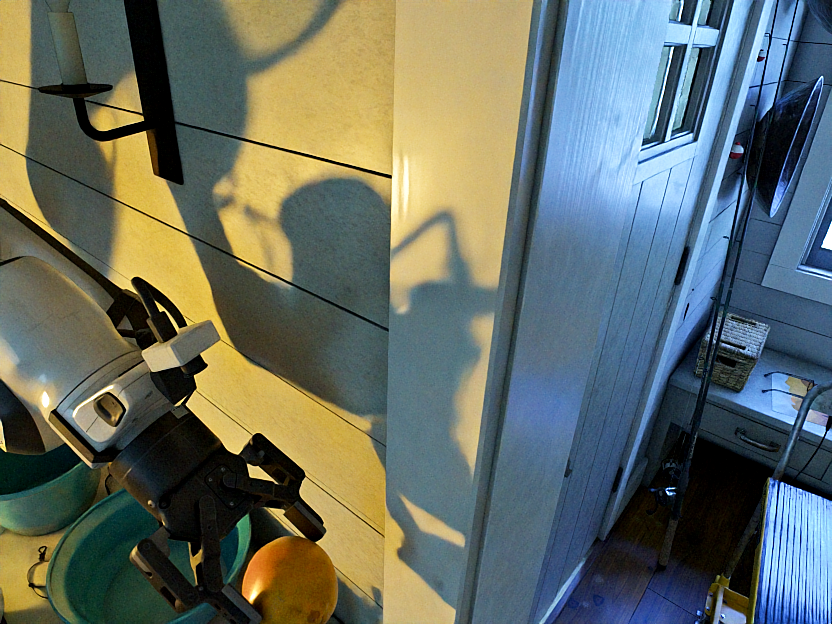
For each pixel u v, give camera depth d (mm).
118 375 386
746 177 1581
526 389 385
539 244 319
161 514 395
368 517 547
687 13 846
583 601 1696
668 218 1145
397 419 422
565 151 304
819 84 1501
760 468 2255
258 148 453
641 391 1587
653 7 332
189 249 602
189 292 641
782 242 1929
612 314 1056
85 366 391
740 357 1773
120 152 636
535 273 329
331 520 603
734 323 1949
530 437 430
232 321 593
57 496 739
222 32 432
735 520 2003
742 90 1201
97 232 782
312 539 465
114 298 530
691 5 839
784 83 1756
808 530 1181
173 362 333
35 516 733
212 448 419
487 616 521
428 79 296
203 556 389
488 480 404
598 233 391
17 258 415
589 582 1757
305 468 601
